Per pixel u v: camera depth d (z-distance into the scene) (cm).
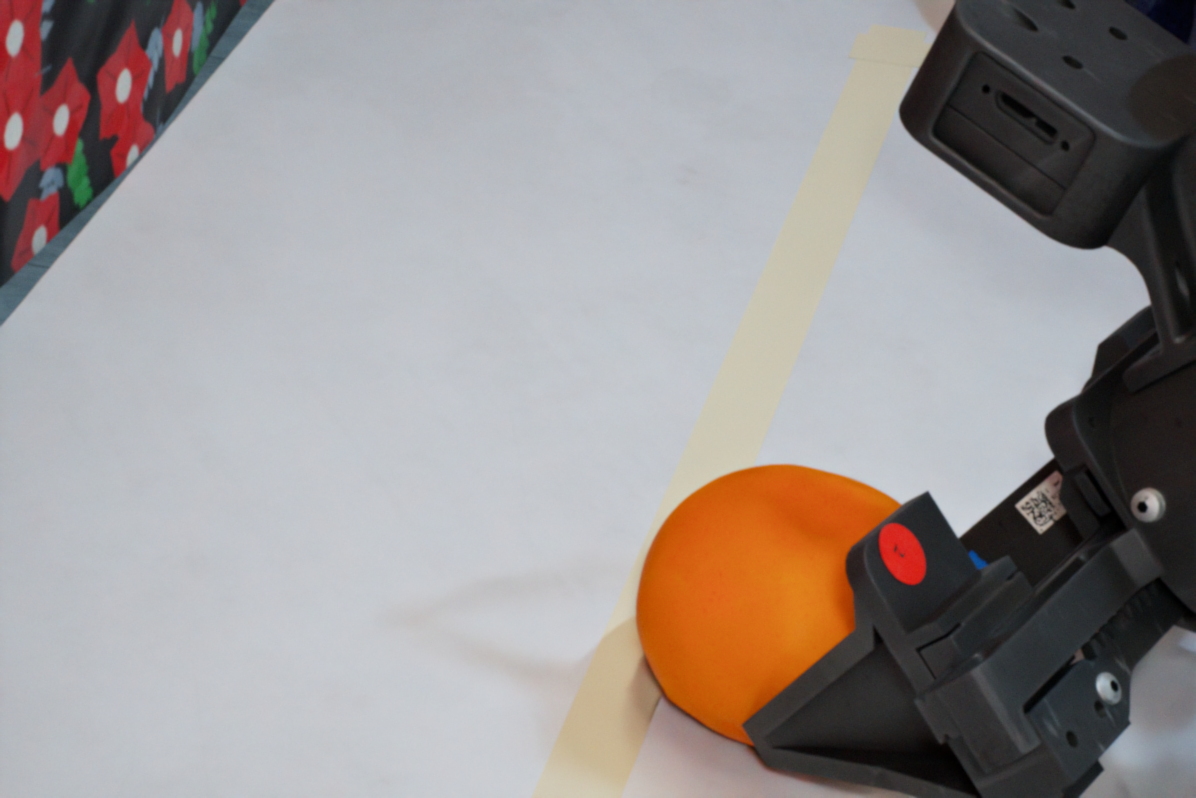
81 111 78.8
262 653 64.0
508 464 70.5
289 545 67.4
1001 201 53.1
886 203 82.1
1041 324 76.9
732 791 60.7
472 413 72.3
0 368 73.3
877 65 89.4
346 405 72.4
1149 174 52.3
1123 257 80.0
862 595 51.8
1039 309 77.5
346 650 64.2
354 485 69.5
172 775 60.5
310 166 82.7
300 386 73.1
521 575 66.8
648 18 91.6
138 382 73.0
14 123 75.3
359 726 62.0
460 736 61.9
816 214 81.4
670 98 87.1
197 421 71.6
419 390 73.1
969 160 53.4
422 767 61.0
